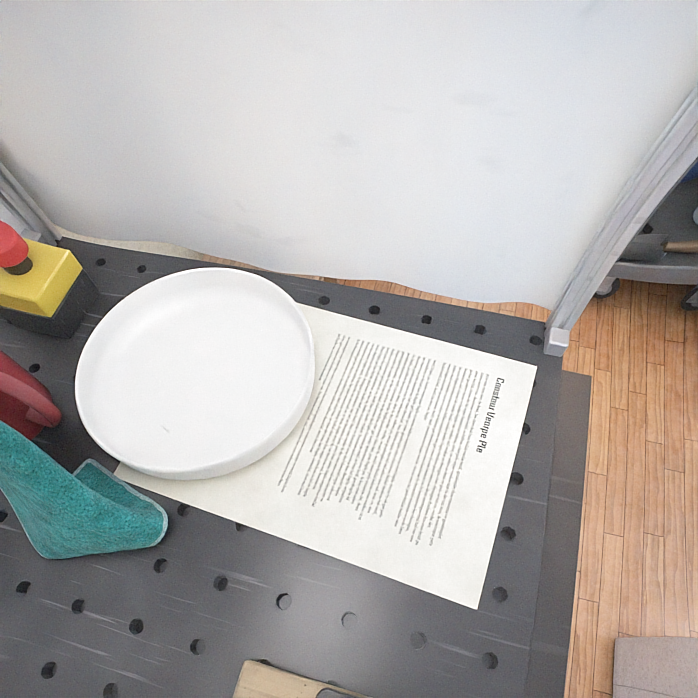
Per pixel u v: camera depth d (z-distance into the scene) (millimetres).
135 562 356
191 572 351
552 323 402
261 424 391
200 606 341
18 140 428
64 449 398
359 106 309
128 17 322
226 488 377
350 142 330
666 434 1320
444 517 359
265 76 307
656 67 282
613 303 1512
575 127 296
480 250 385
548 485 366
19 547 365
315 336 433
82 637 335
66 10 344
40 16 357
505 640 323
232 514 368
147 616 340
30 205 467
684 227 1419
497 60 276
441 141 314
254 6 287
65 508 300
